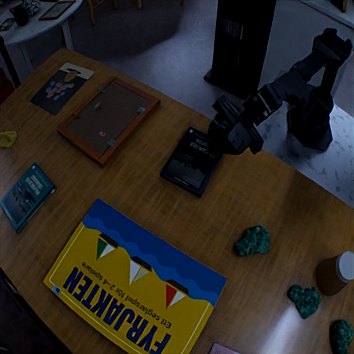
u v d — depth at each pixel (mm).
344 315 605
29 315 615
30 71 2050
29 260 686
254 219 764
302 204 785
